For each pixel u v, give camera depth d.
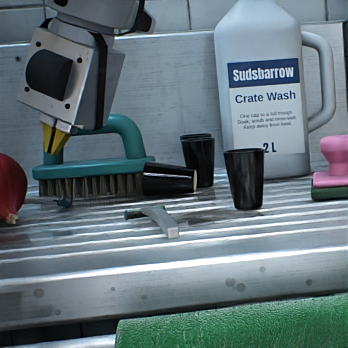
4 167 0.908
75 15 0.926
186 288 0.683
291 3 1.280
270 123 1.113
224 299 0.689
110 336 0.631
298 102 1.115
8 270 0.692
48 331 1.289
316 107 1.284
